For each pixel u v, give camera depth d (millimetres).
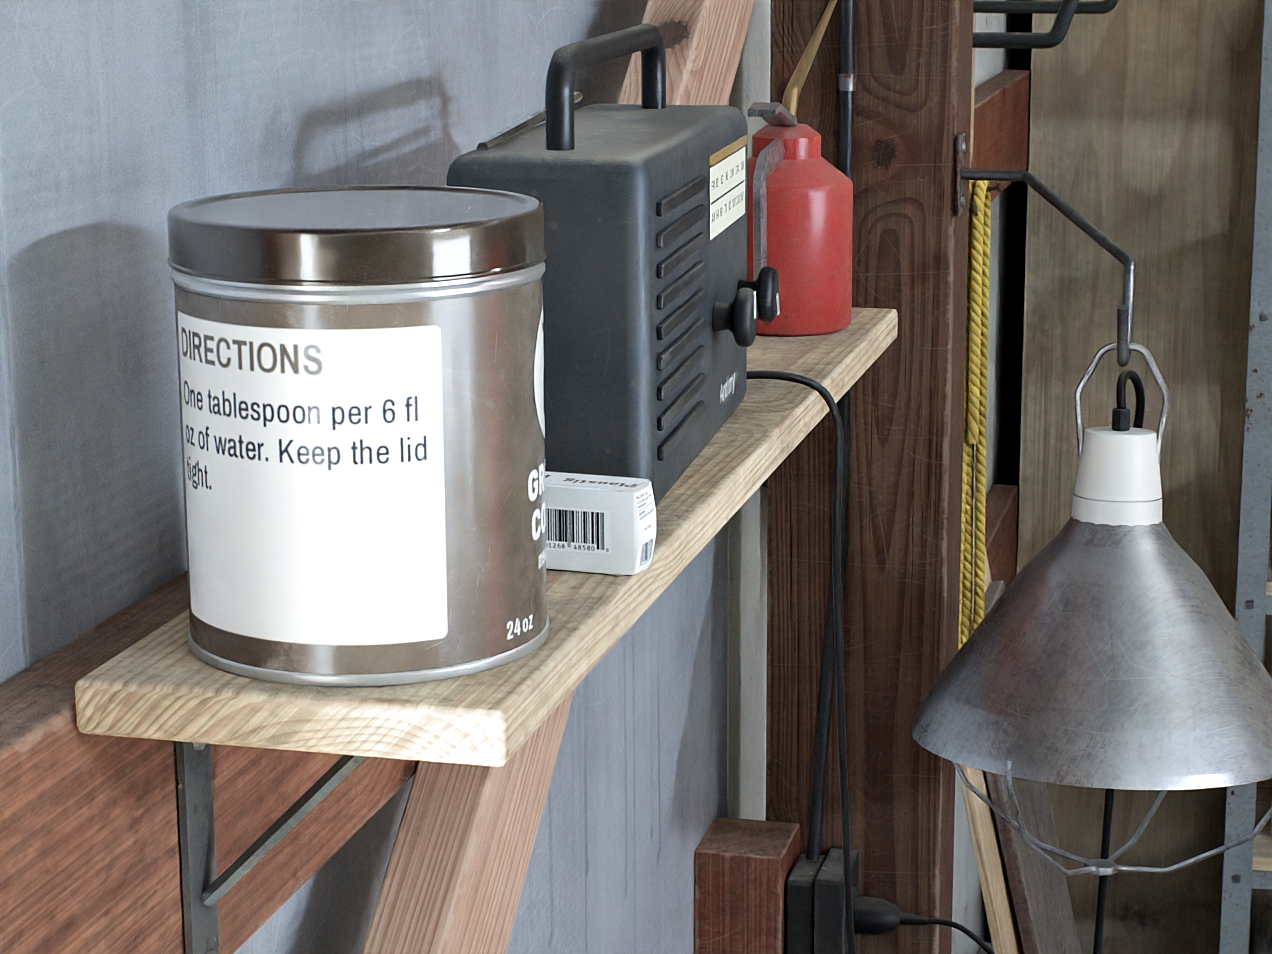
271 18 1098
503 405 855
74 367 937
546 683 869
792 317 1495
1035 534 3879
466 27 1352
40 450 914
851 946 1483
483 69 1384
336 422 831
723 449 1203
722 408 1221
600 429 1049
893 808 2024
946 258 1919
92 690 857
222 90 1052
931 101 1897
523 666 871
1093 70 3710
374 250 818
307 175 1147
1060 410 3829
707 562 1985
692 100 1523
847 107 1902
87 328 945
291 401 831
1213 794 3899
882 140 1912
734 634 2097
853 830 2036
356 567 841
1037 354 3819
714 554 2008
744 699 2150
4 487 891
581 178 1029
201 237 836
